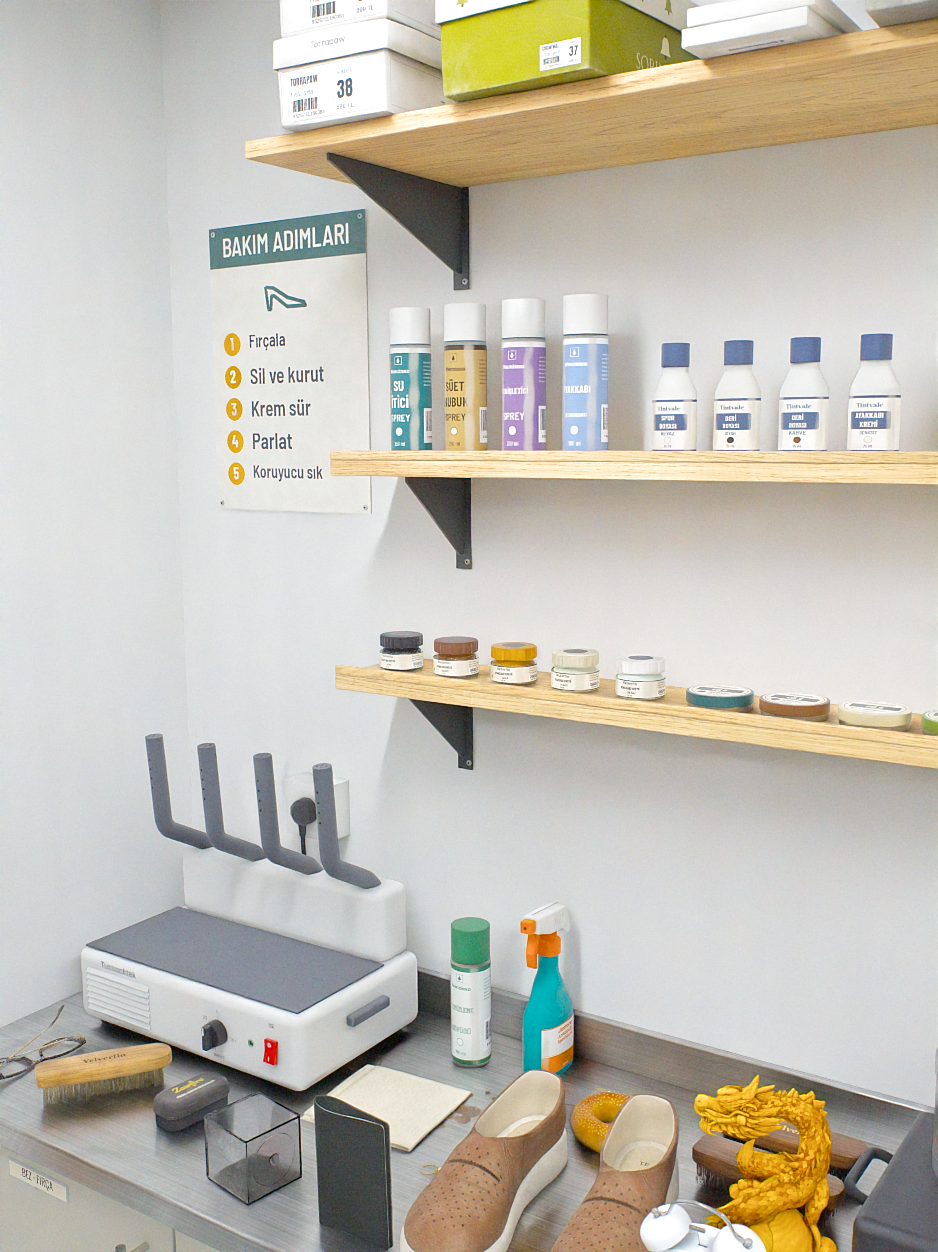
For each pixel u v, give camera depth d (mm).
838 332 1432
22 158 1760
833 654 1482
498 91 1279
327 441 1858
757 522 1513
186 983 1711
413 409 1632
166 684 2055
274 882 1854
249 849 1865
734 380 1395
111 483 1932
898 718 1332
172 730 2074
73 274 1846
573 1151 1503
